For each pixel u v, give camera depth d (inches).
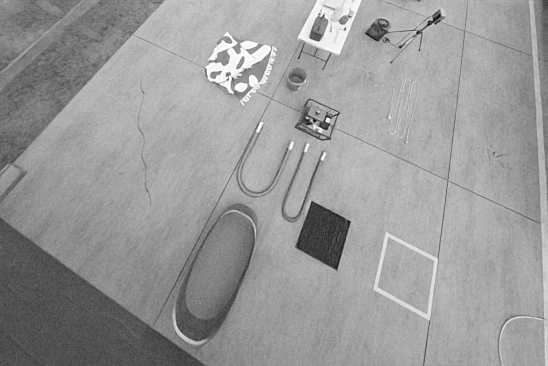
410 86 111.16
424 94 109.53
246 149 95.50
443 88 111.33
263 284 76.43
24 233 80.08
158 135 96.75
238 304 73.96
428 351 70.39
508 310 75.27
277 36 121.46
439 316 74.16
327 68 113.93
